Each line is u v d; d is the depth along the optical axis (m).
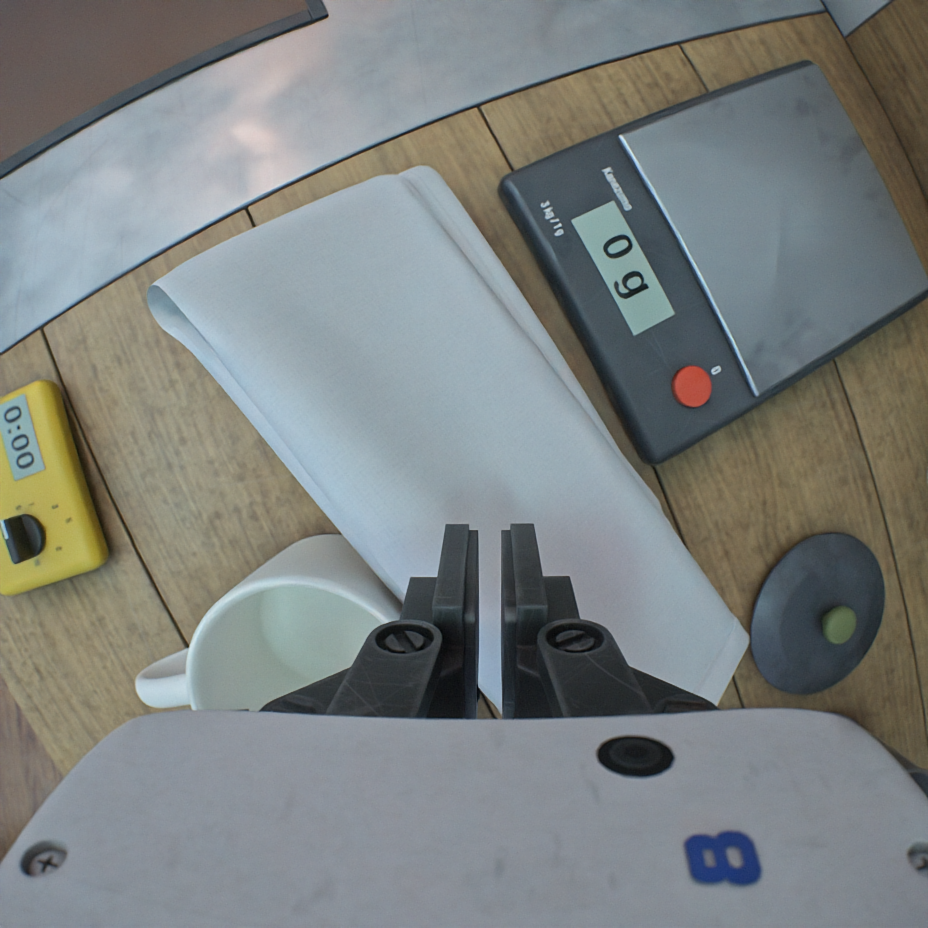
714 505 0.305
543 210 0.268
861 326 0.276
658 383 0.277
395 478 0.184
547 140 0.286
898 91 0.275
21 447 0.261
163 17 0.265
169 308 0.189
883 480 0.310
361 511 0.182
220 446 0.288
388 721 0.073
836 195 0.271
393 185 0.233
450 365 0.215
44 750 1.142
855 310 0.276
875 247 0.274
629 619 0.218
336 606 0.290
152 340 0.282
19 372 0.278
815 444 0.306
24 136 0.265
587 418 0.233
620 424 0.298
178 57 0.268
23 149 0.265
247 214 0.281
